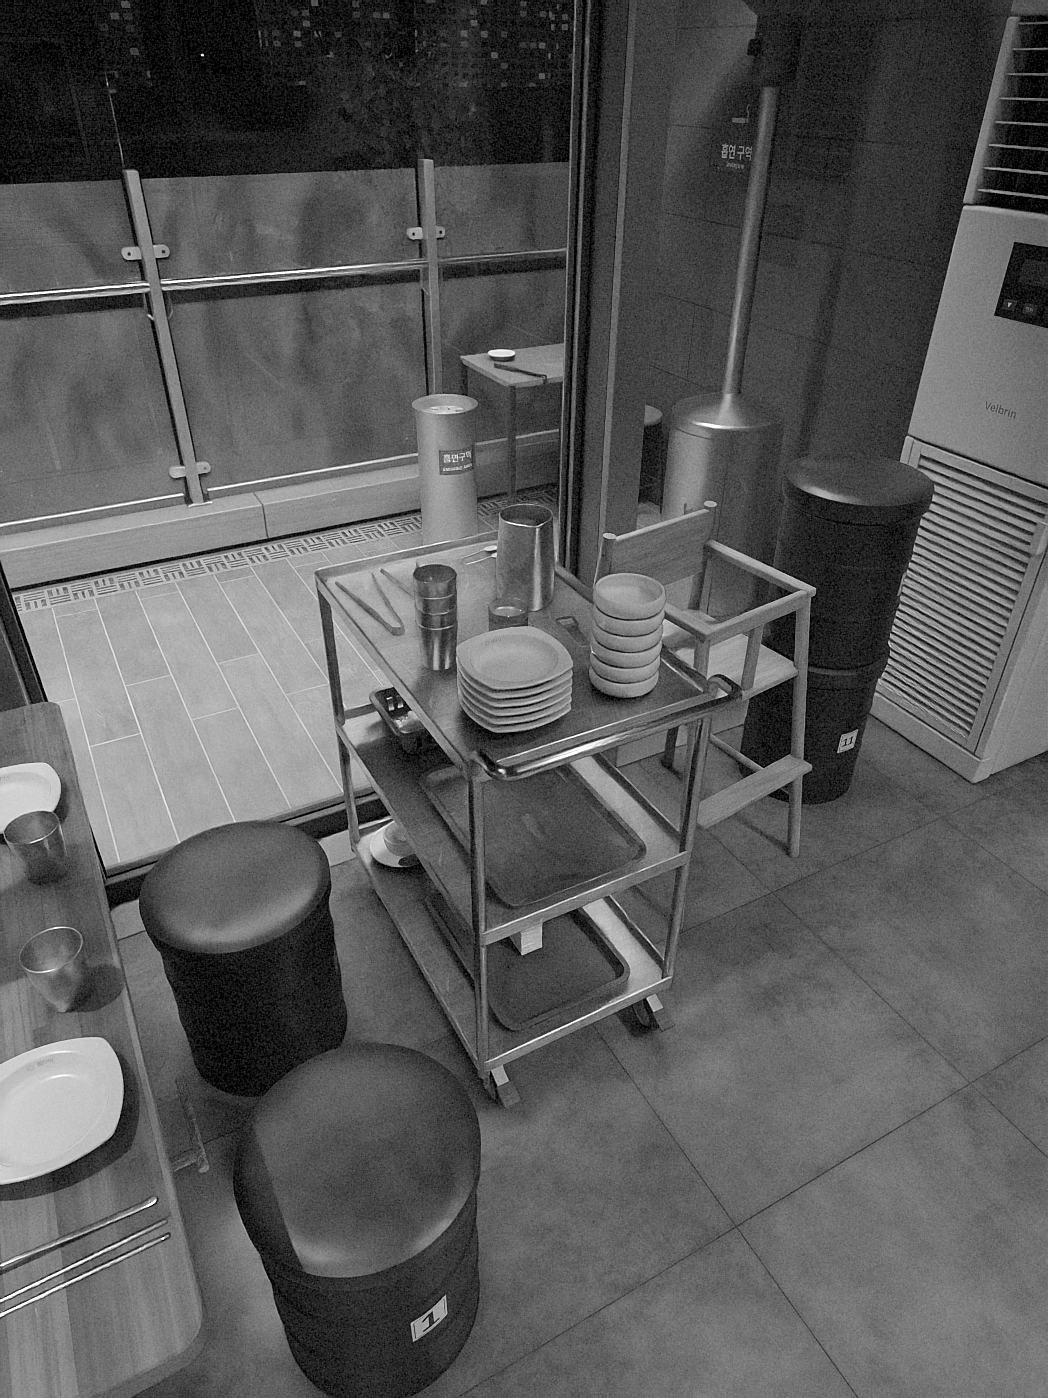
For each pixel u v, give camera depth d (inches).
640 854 66.51
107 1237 36.78
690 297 148.43
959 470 96.37
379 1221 47.96
